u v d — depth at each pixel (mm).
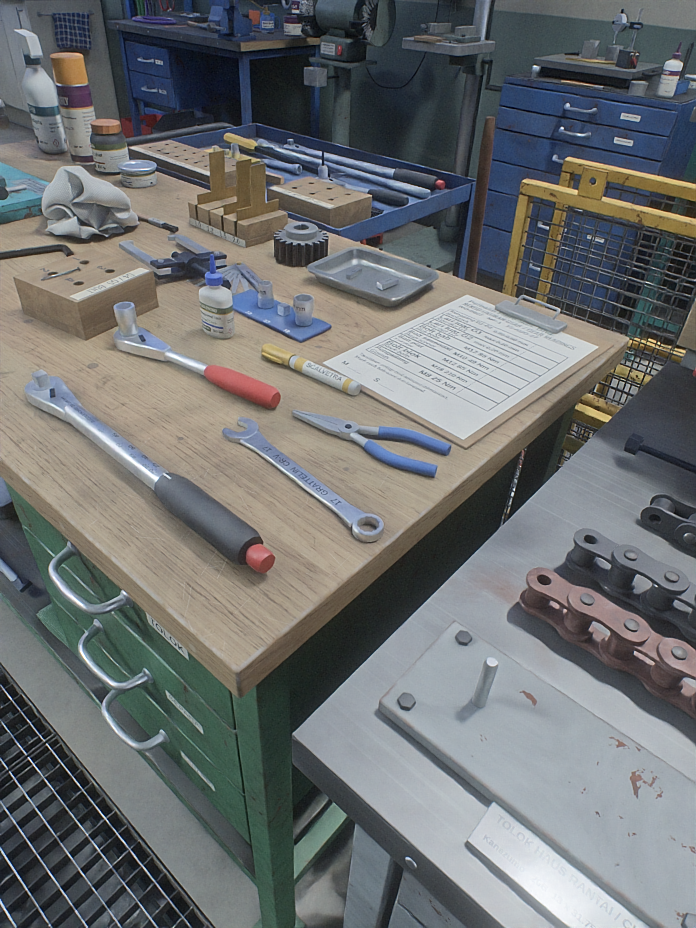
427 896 504
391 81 3464
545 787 380
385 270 1000
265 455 626
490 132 1230
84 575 787
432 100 3358
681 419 713
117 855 1208
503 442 667
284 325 839
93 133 1317
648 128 2276
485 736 404
